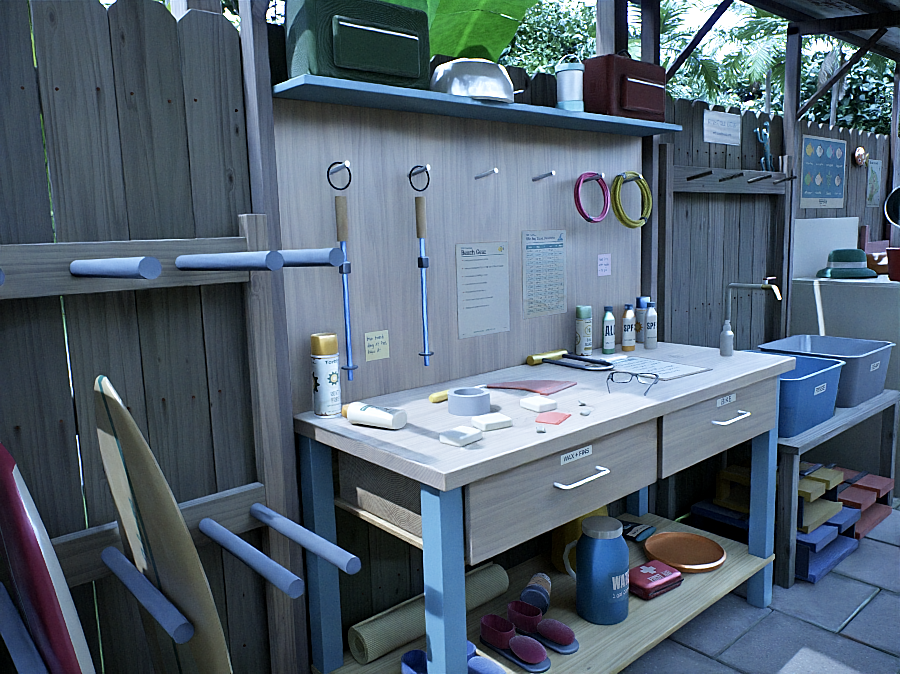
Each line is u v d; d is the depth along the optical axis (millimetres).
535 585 2036
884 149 4311
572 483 1577
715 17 2364
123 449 1156
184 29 1513
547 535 2483
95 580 1494
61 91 1370
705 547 2424
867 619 2281
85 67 1394
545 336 2326
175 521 1053
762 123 3255
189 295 1571
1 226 1324
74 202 1402
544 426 1561
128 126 1456
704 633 2232
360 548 1946
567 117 2069
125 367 1494
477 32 4240
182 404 1583
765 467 2294
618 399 1781
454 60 1845
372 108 1802
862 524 2917
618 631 1945
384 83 1658
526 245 2223
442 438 1454
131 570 1306
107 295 1458
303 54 1544
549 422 1578
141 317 1508
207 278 1511
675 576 2145
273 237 1624
